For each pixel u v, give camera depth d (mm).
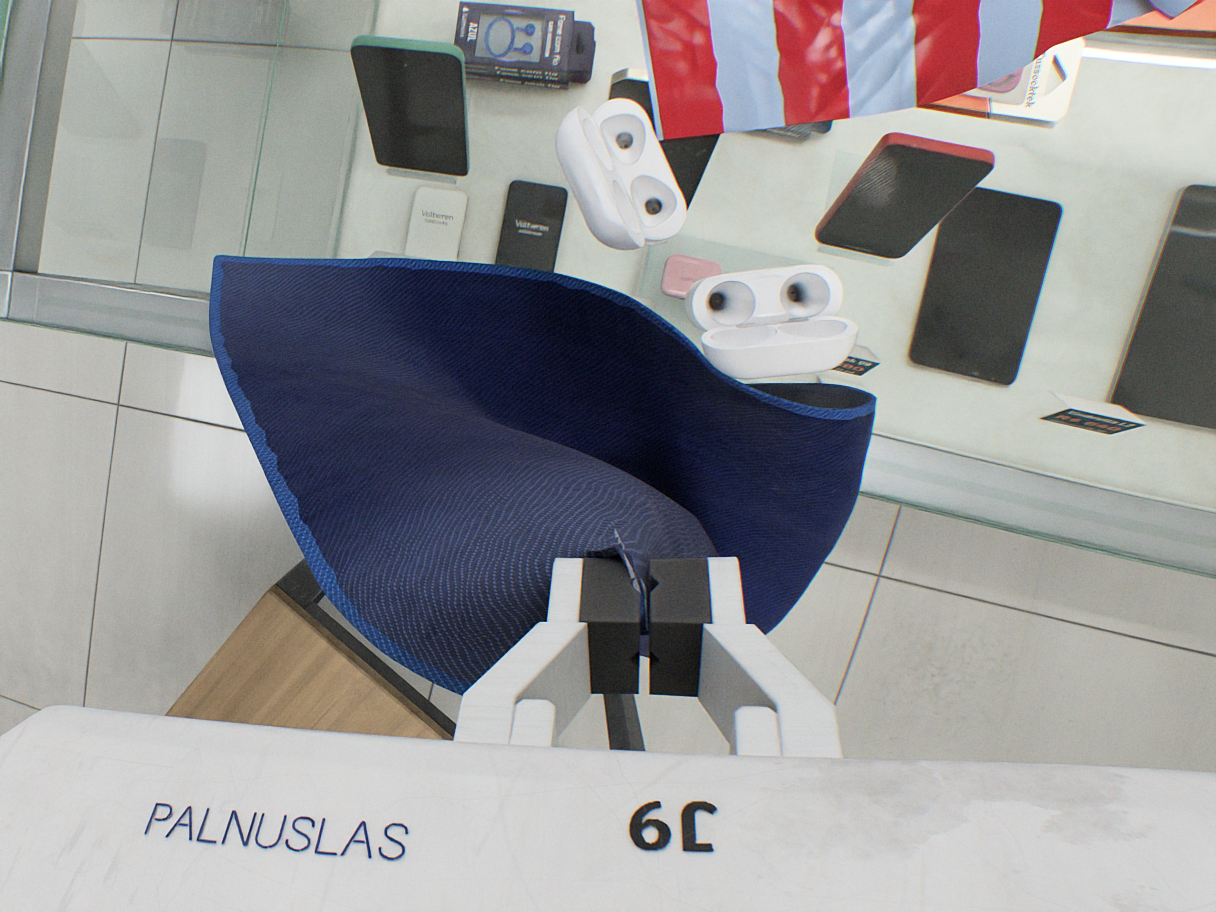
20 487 1558
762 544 341
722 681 125
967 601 1090
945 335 837
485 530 175
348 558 200
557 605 138
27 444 1536
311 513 216
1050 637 1058
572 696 139
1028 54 260
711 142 523
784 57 285
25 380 1513
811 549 326
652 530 156
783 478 305
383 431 237
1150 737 1032
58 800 124
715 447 322
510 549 165
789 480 304
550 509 168
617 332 322
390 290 355
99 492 1507
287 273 358
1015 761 1100
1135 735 1038
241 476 1416
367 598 191
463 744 114
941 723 1128
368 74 566
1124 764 1049
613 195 279
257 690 608
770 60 288
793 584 343
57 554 1558
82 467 1508
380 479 213
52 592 1577
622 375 330
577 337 335
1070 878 74
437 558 180
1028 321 805
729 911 84
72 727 135
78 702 1605
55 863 115
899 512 1105
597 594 138
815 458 287
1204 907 68
